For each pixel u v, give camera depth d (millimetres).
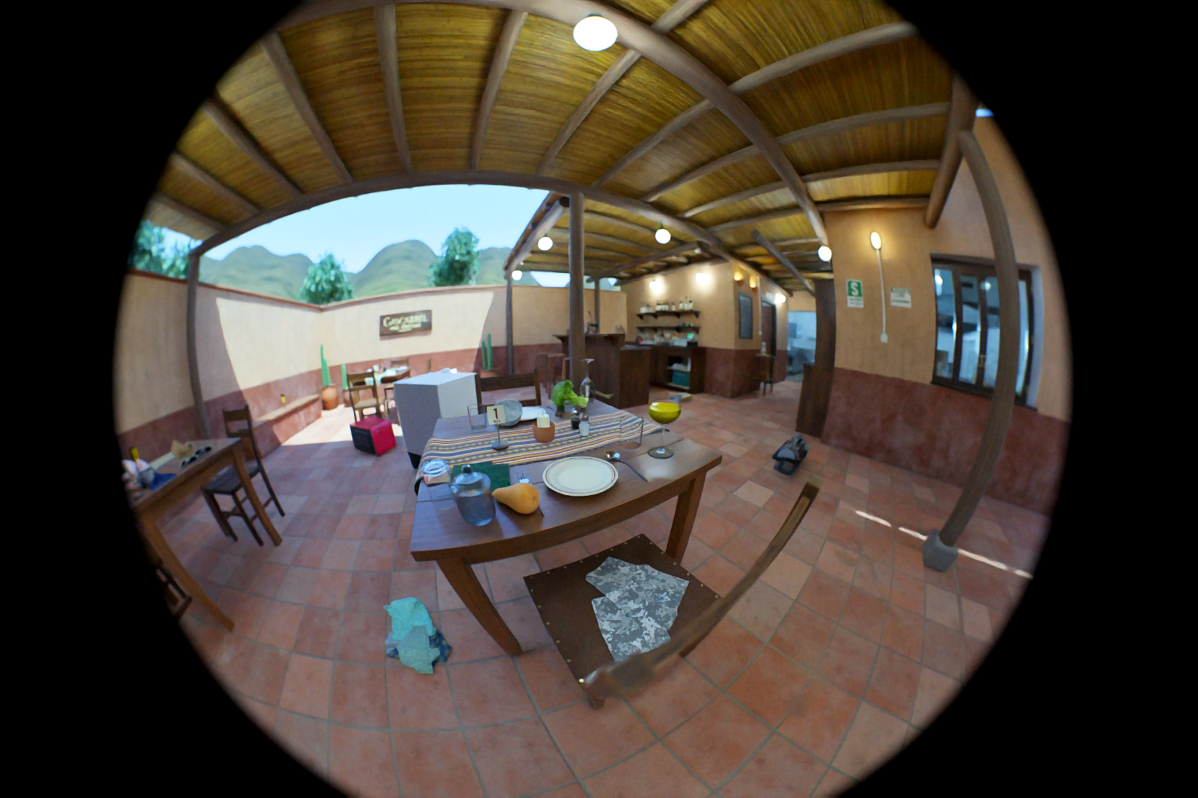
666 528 1265
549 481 562
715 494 1532
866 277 1222
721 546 1034
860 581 388
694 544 1095
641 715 232
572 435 885
